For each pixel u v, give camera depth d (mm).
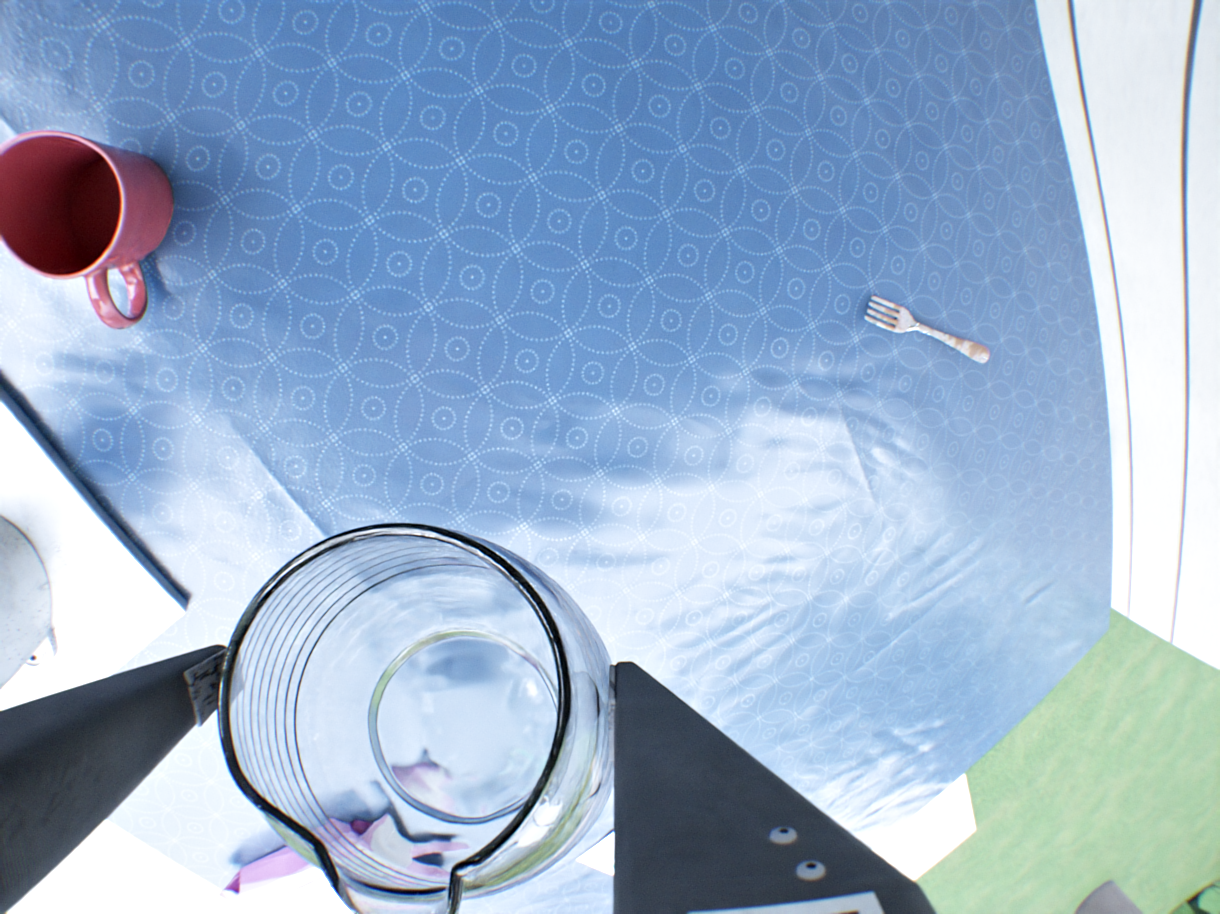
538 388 504
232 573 480
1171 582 1014
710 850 63
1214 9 538
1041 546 789
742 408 563
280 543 484
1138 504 1008
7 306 357
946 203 554
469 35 397
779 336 550
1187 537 924
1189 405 793
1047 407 696
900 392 611
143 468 430
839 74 480
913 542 691
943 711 848
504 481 523
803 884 55
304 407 456
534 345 492
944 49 496
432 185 429
